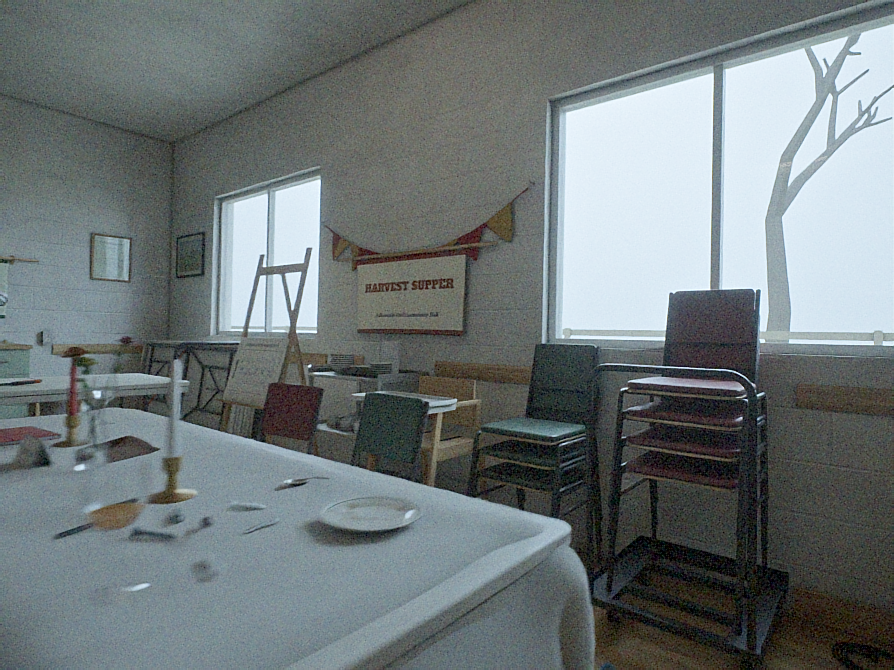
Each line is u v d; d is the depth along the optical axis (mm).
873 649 1794
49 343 4663
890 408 1842
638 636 1849
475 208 3022
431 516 866
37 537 751
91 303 4952
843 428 1938
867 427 1895
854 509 1913
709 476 1746
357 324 3599
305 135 4065
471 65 3062
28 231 4578
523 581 735
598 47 2572
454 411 2749
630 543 2243
